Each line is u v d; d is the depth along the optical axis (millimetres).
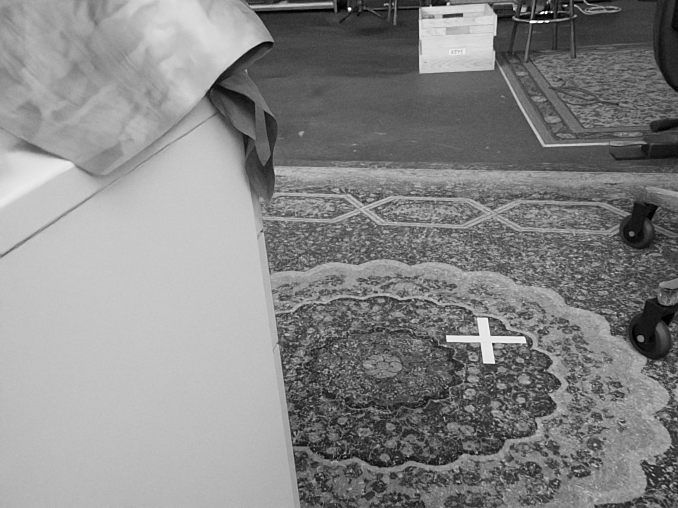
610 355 1086
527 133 2187
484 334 1163
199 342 441
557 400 997
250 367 536
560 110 2384
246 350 525
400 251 1474
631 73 2801
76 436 318
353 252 1486
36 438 290
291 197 1812
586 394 1005
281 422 624
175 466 419
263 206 1767
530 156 1985
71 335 309
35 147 323
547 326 1173
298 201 1782
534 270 1355
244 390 526
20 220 269
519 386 1032
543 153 2001
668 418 948
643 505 816
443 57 3075
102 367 335
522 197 1699
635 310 1199
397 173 1922
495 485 859
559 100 2505
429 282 1341
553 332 1155
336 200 1769
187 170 409
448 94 2729
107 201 330
